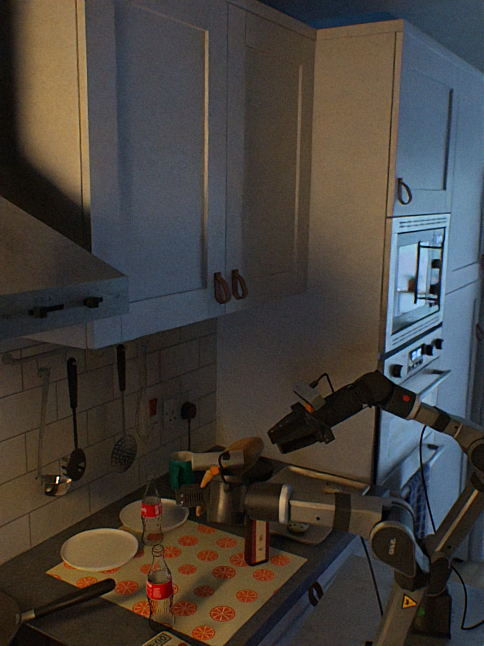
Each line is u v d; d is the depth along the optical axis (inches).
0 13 48.88
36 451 62.40
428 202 82.27
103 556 61.14
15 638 49.95
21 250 36.90
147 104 51.63
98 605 54.47
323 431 48.53
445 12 124.59
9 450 59.67
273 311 81.52
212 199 59.92
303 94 72.32
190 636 50.83
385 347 74.68
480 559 124.10
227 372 86.61
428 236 84.40
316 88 74.14
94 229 47.80
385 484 80.28
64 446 65.42
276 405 83.40
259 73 64.92
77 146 46.89
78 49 45.56
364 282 74.69
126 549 62.38
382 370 75.28
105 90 47.18
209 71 57.37
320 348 78.90
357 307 75.60
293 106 71.45
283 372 82.11
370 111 71.32
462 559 125.93
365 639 53.63
